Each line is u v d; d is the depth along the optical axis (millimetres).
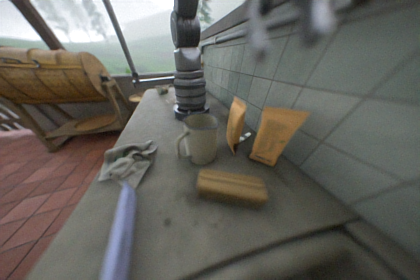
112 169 284
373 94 193
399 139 182
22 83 1218
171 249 198
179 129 510
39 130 1509
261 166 329
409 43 169
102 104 2033
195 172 320
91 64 1368
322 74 243
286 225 220
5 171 1393
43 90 1281
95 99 1511
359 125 210
